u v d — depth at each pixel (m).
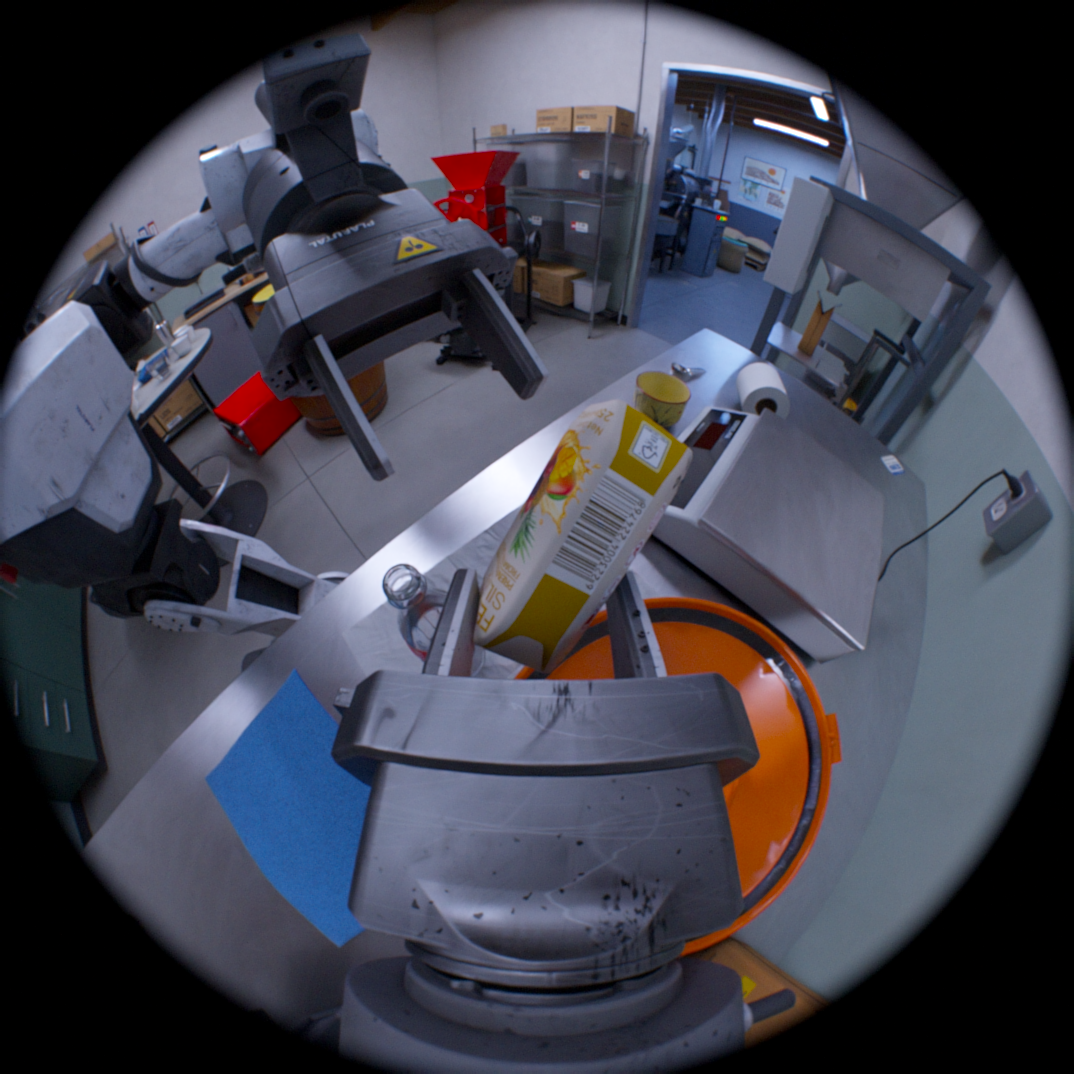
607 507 0.110
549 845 0.052
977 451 0.302
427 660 0.100
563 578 0.116
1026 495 0.139
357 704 0.079
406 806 0.058
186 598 0.365
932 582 0.344
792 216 0.429
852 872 0.162
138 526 0.255
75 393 0.129
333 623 0.341
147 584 0.320
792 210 0.418
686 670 0.296
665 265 3.811
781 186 3.379
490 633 0.123
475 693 0.079
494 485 0.438
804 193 0.367
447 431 1.793
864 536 0.303
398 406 1.925
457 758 0.066
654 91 0.885
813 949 0.113
